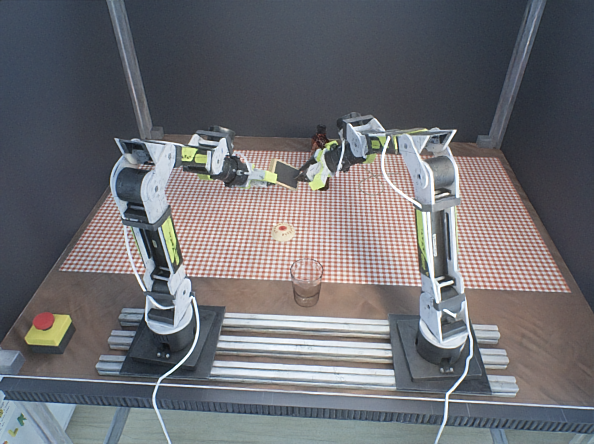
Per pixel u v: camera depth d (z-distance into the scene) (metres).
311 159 1.168
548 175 1.313
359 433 1.741
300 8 1.455
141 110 1.674
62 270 1.193
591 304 1.084
